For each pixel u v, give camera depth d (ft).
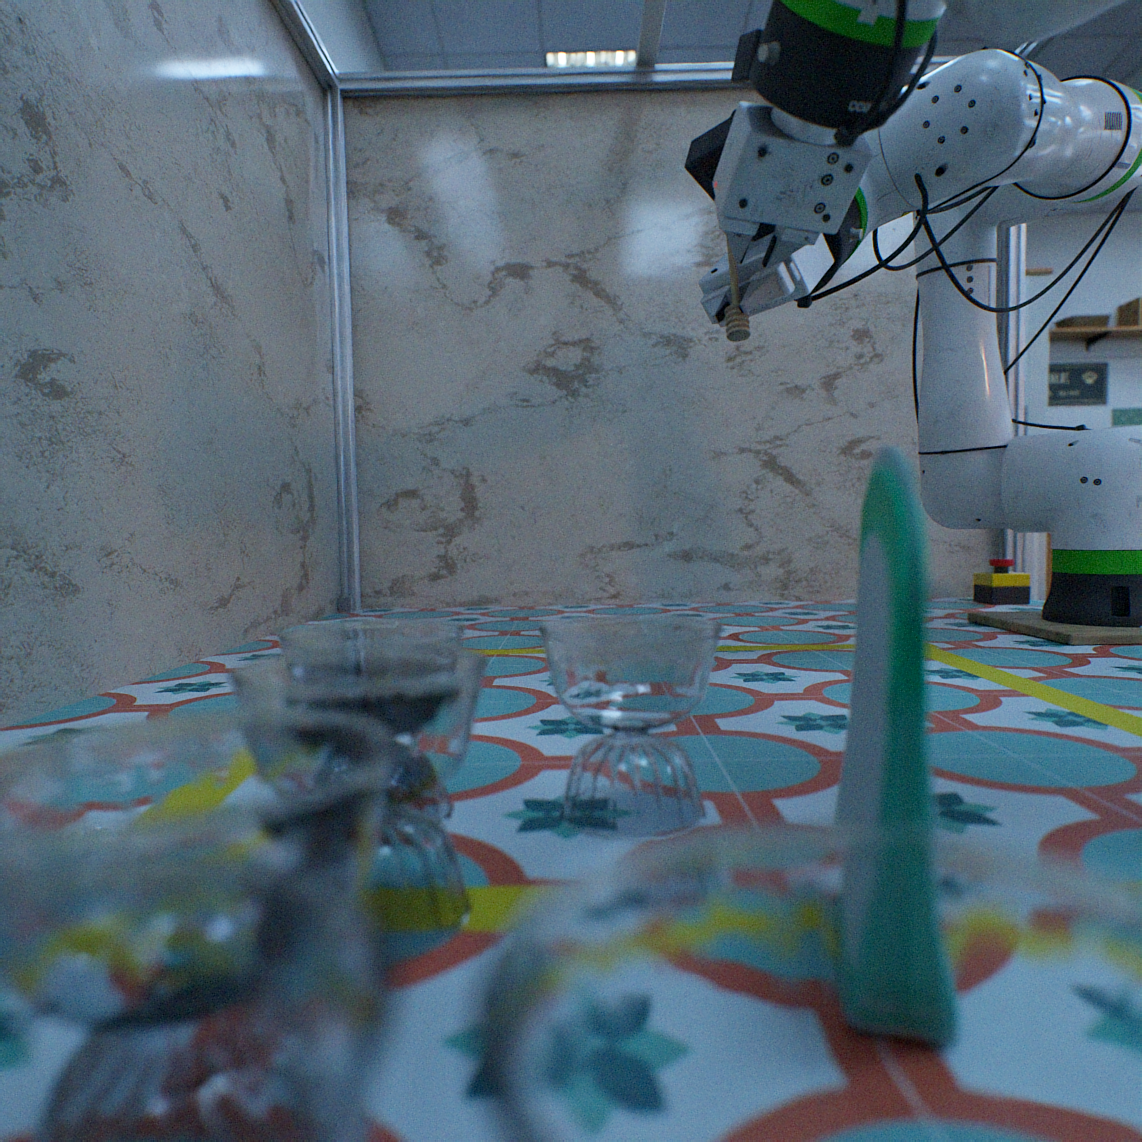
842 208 1.972
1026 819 1.335
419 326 5.142
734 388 5.144
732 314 2.229
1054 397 23.727
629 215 5.093
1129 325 23.135
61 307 2.403
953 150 2.320
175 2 3.141
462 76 4.973
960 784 1.518
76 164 2.491
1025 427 14.459
